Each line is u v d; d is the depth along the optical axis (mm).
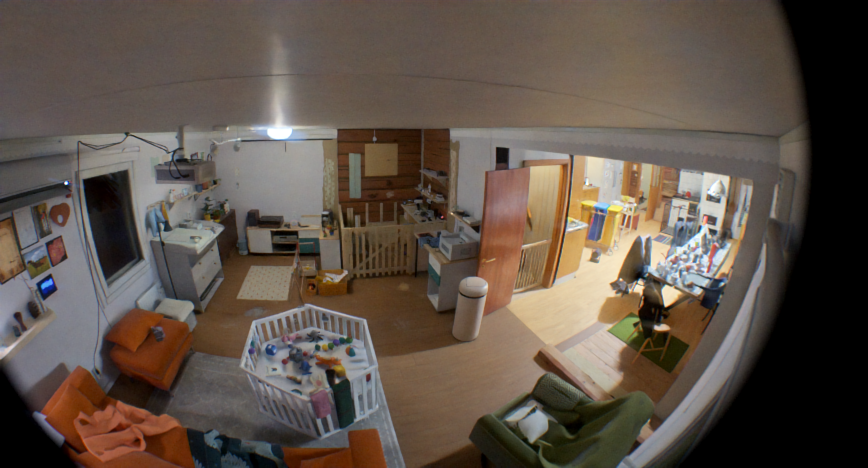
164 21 107
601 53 152
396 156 5220
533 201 3730
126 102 332
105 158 1672
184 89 308
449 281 2974
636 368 1177
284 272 3993
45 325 470
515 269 2926
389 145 5180
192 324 2161
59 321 683
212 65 215
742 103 115
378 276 4019
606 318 2132
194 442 672
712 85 121
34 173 704
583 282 3083
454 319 2568
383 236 3916
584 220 4337
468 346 2319
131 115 534
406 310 3099
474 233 3217
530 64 220
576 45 150
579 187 3100
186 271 2508
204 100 435
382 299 3369
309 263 4185
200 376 1575
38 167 749
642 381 979
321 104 626
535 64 217
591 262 3609
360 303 3267
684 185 3868
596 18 103
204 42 154
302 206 4962
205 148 4283
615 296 2481
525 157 2873
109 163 1728
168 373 1264
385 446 1170
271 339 1909
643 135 1068
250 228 4402
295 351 1642
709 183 2783
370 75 308
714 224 2479
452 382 1834
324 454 863
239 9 116
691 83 145
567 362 1631
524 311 2767
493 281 2785
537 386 1182
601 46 139
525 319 2602
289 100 526
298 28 154
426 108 740
